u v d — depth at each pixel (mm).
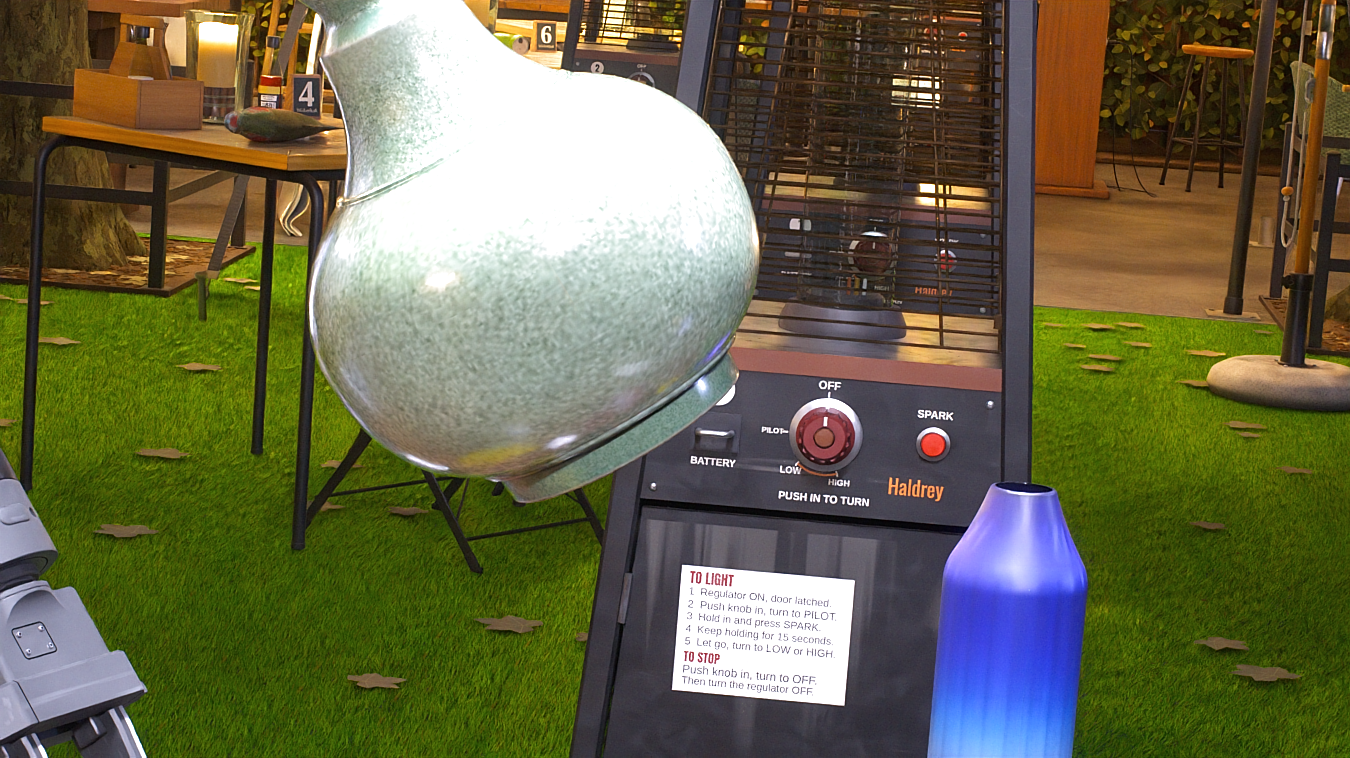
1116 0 17100
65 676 1680
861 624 3386
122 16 6793
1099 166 16859
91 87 6761
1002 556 1515
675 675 3406
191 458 7326
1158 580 6757
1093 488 7776
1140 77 17318
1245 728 5616
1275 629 6375
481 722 5308
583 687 3410
